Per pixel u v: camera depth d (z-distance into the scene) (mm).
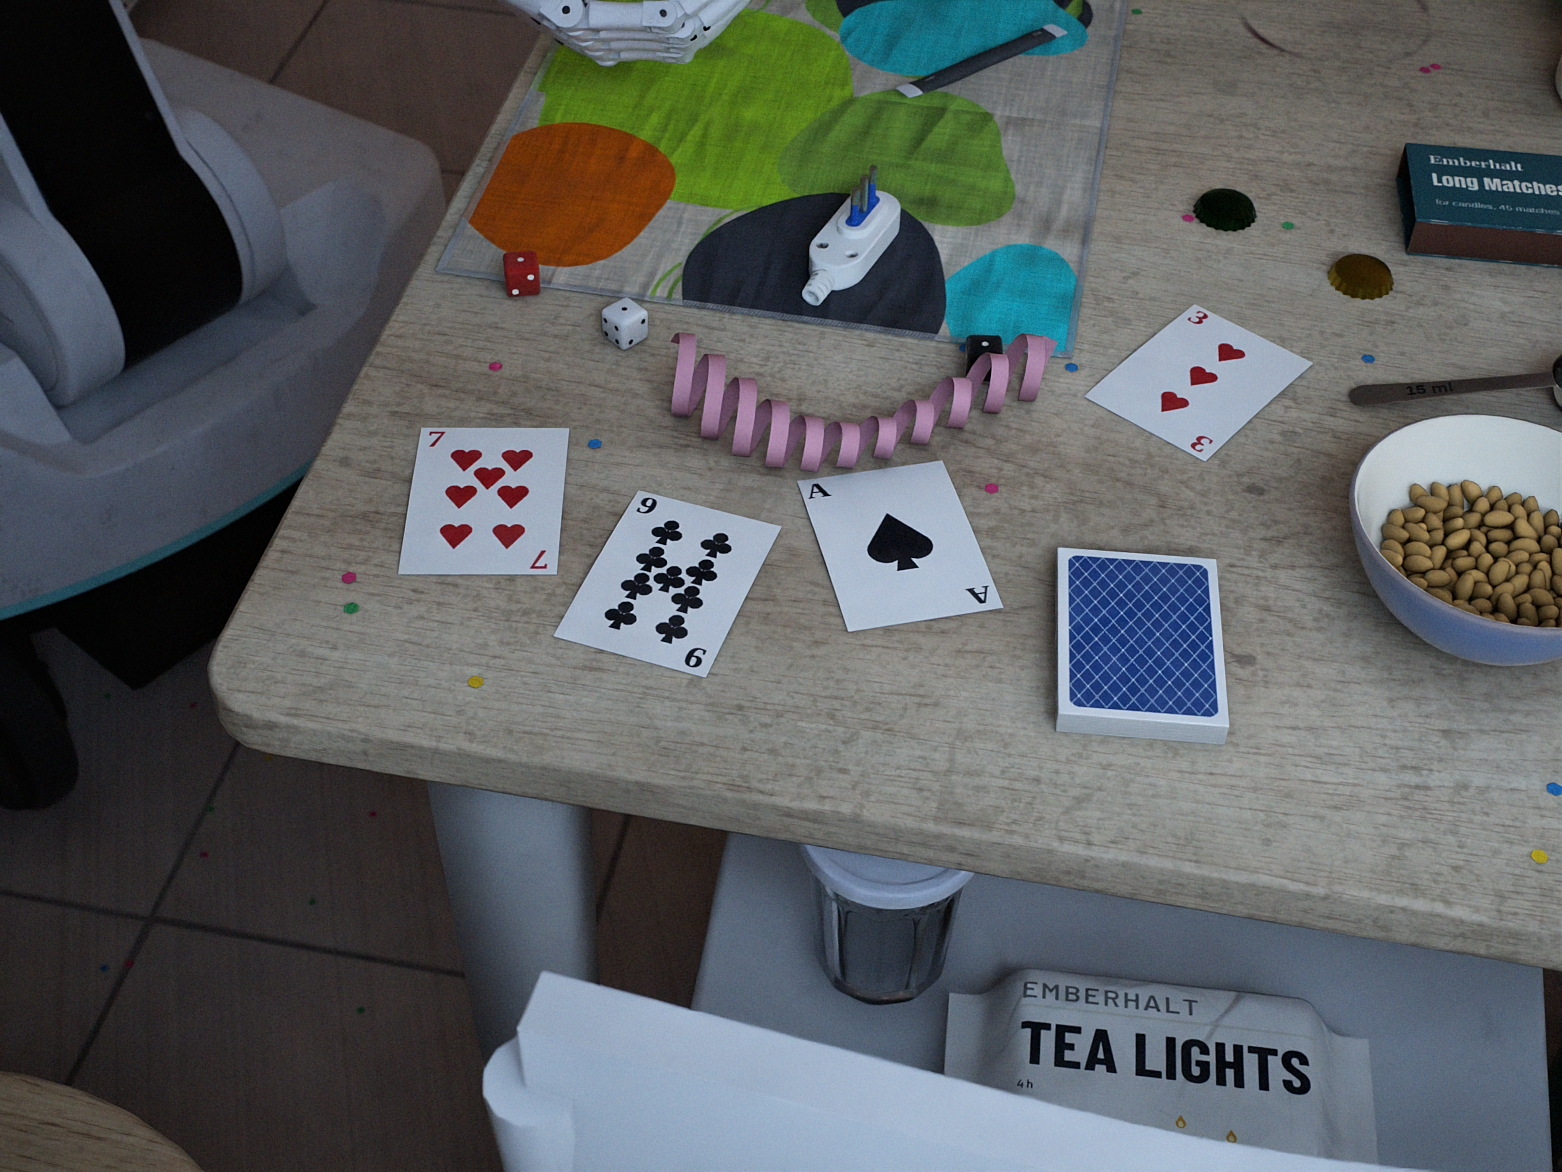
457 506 846
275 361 1559
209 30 2488
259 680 780
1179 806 746
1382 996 1027
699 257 966
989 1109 504
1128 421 892
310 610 806
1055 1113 503
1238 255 977
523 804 878
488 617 805
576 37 953
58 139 1432
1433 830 740
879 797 746
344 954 1576
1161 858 730
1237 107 1065
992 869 749
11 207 1443
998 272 962
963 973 1032
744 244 973
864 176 946
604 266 960
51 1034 1521
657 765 755
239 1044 1518
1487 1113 983
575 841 939
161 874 1623
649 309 940
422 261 963
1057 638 789
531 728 766
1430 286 963
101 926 1588
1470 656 769
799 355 919
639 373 909
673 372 910
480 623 803
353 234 1614
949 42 1101
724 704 776
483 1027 1021
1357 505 782
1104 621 794
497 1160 1457
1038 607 814
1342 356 926
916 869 944
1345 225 995
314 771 1697
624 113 1048
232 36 2480
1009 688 784
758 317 938
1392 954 1045
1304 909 730
